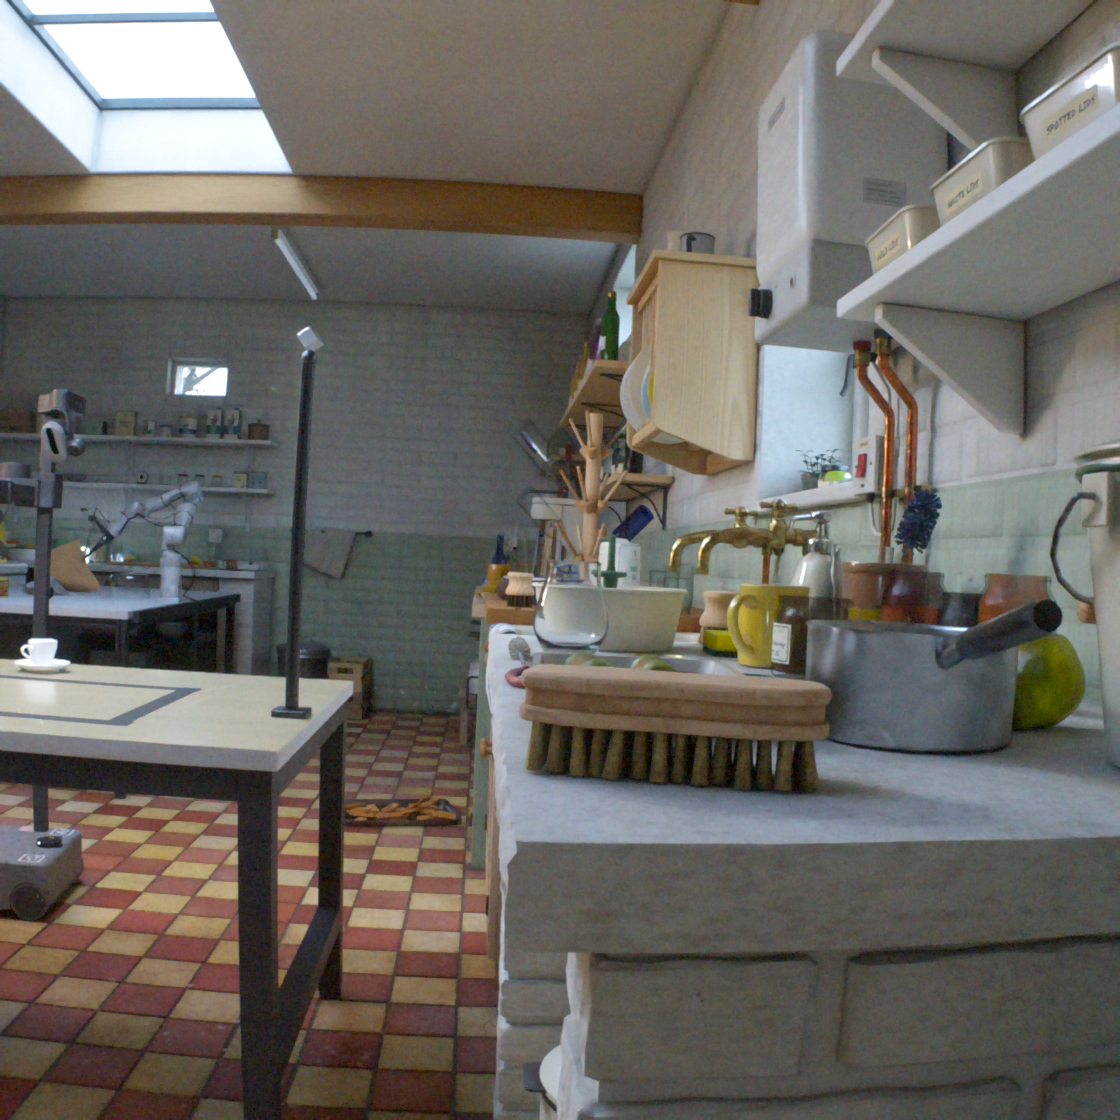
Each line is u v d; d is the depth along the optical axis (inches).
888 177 47.13
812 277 47.21
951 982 16.08
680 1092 16.08
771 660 43.65
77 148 146.54
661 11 102.50
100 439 233.35
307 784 164.41
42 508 102.81
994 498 44.05
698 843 15.36
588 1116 15.70
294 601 65.09
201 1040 73.16
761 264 54.99
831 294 47.25
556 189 160.65
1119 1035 16.42
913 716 23.63
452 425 246.56
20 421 230.10
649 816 16.94
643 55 113.26
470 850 133.13
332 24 107.49
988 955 16.17
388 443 245.44
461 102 129.03
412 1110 65.97
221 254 203.02
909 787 19.81
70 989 78.92
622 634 48.21
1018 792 19.36
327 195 157.70
